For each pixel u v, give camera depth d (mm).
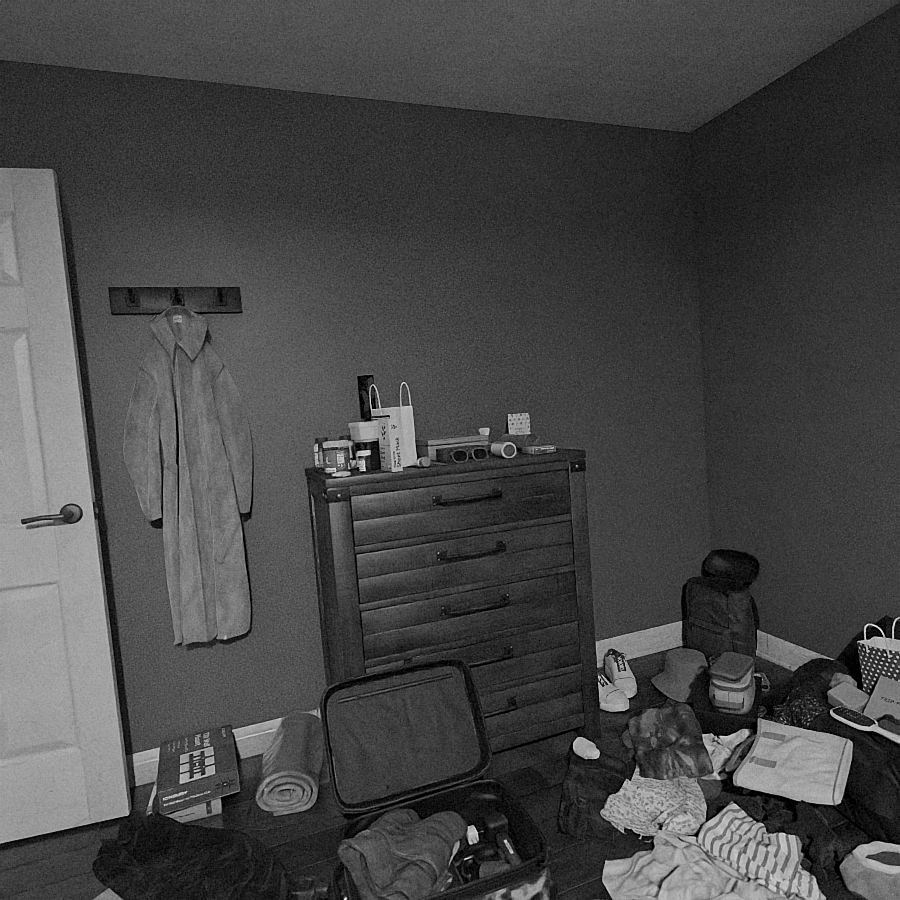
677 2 1887
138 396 1999
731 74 2349
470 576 1984
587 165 2668
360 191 2323
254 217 2192
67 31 1802
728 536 2877
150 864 1721
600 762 2012
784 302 2475
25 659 1843
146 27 1811
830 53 2201
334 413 2320
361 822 1619
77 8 1708
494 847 1647
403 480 1893
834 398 2313
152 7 1728
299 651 2307
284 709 2295
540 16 1903
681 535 2927
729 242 2706
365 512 1854
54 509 1842
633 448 2810
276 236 2222
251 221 2189
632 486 2816
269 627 2265
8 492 1811
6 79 1918
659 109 2596
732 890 1475
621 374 2771
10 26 1761
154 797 1817
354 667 1859
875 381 2163
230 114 2152
